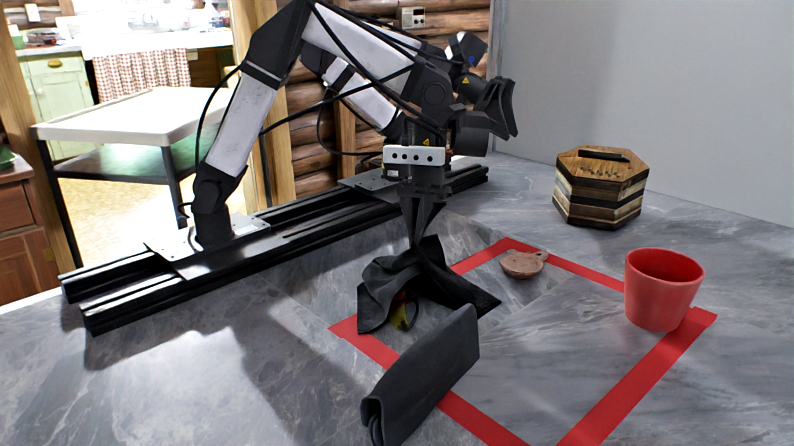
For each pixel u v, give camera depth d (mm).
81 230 3206
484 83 1161
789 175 1085
